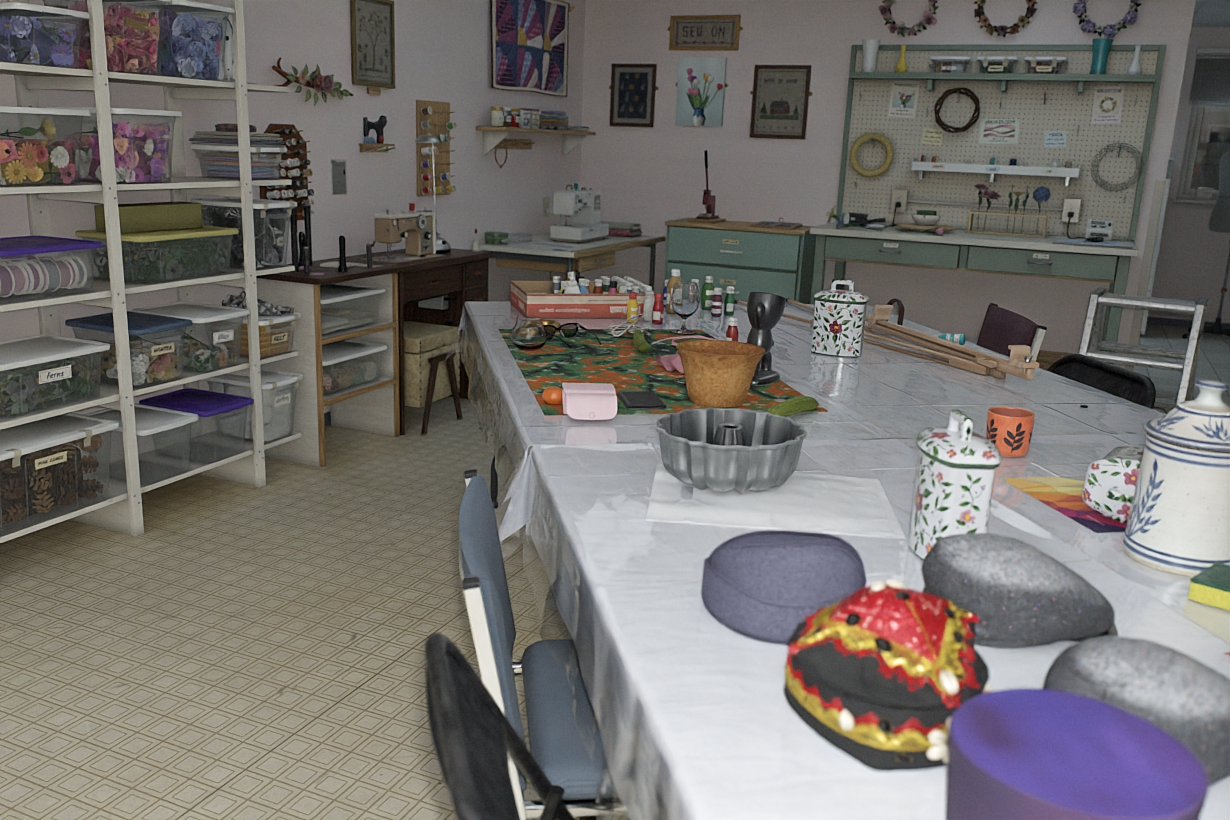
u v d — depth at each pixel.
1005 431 2.051
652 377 2.651
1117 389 2.771
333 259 4.627
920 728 1.005
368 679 2.608
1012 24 5.650
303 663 2.674
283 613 2.945
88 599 2.984
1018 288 5.924
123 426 3.352
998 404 2.513
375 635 2.837
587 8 6.604
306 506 3.783
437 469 4.254
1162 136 5.477
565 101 6.534
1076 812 0.801
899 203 5.975
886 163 5.975
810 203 6.298
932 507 1.504
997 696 0.973
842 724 1.023
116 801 2.104
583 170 6.853
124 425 3.349
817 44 6.084
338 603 3.020
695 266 6.242
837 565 1.261
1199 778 0.851
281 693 2.529
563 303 3.454
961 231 5.781
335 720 2.422
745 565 1.293
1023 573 1.254
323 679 2.600
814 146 6.216
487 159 5.782
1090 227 5.451
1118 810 0.804
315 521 3.642
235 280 3.796
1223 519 1.486
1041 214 5.631
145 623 2.855
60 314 3.461
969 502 1.475
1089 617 1.264
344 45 4.568
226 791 2.149
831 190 6.231
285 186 4.327
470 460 4.388
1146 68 5.412
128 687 2.529
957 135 5.850
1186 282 8.558
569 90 6.563
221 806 2.101
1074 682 1.020
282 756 2.276
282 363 4.194
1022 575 1.251
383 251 5.029
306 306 4.082
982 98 5.758
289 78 4.229
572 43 6.513
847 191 6.161
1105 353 4.387
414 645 2.790
